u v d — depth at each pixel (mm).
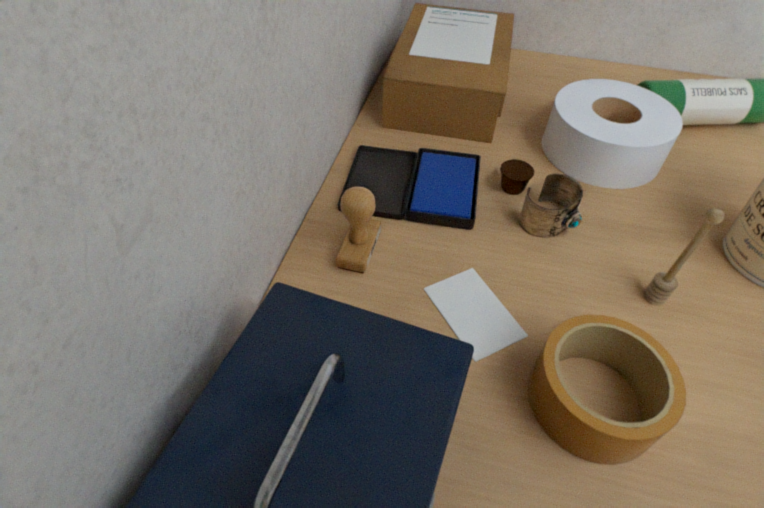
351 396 298
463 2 750
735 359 412
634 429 321
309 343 322
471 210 521
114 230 242
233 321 399
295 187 476
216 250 348
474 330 424
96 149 221
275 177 424
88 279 232
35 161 192
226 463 270
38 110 189
